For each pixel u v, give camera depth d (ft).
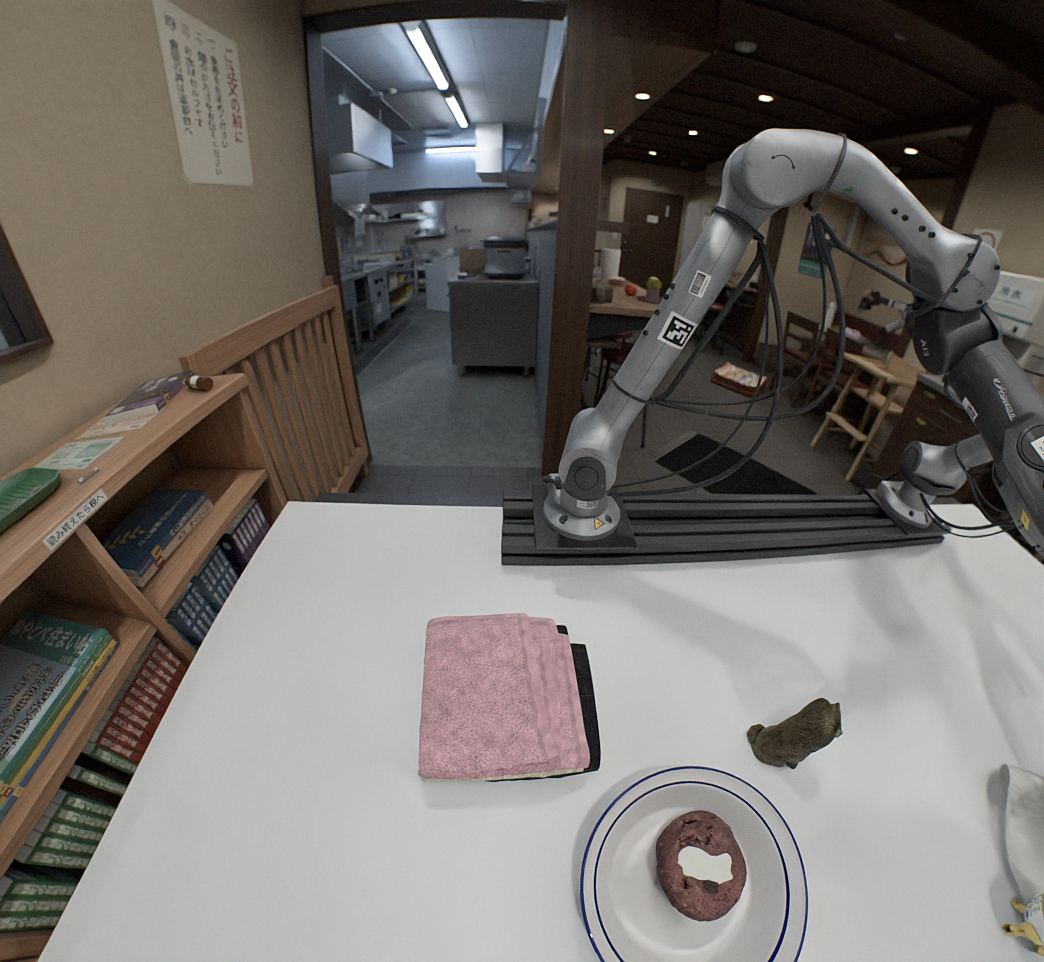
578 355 5.339
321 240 4.258
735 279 11.801
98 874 0.531
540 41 6.079
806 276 11.193
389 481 6.328
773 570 1.634
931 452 1.515
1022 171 3.121
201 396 1.742
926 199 7.166
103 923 0.456
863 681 1.123
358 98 8.913
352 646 1.292
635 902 0.651
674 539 1.626
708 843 0.664
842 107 5.298
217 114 2.034
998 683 0.987
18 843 0.567
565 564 1.659
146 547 1.543
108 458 1.223
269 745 0.950
